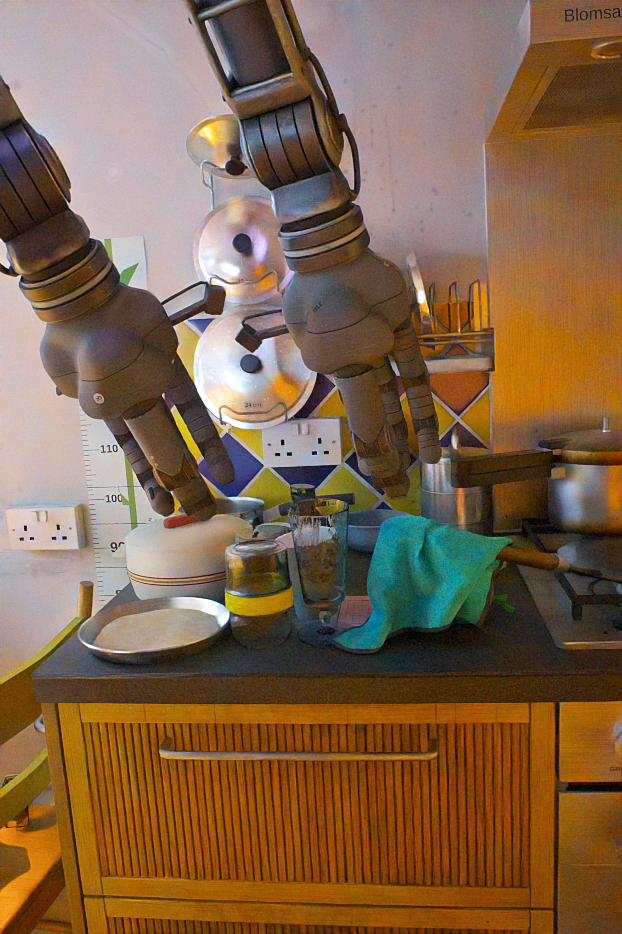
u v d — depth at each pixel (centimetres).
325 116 66.7
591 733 87.8
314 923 96.0
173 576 112.2
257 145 67.3
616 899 90.8
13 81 143.0
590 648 90.6
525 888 92.0
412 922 94.4
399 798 92.1
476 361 121.6
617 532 118.6
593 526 119.7
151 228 144.6
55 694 93.5
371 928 95.4
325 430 142.8
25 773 117.2
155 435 72.9
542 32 87.1
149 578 113.5
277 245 137.9
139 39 139.2
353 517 144.4
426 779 91.3
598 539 116.4
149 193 143.6
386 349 73.3
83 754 95.7
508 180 135.0
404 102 135.9
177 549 111.6
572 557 108.8
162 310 72.7
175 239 144.4
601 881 90.6
